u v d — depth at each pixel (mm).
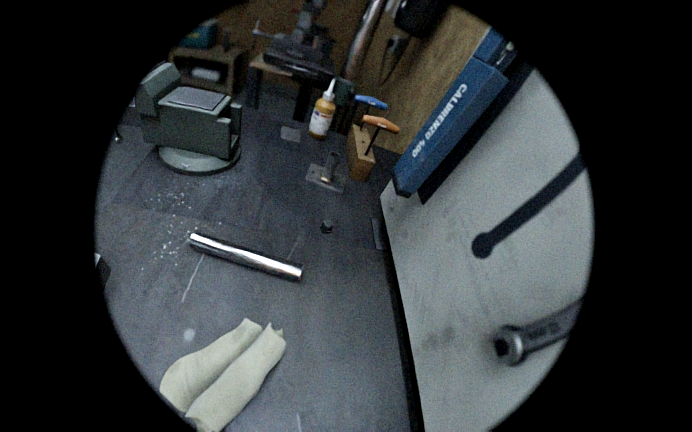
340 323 309
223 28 2019
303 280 330
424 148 249
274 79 2540
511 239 175
